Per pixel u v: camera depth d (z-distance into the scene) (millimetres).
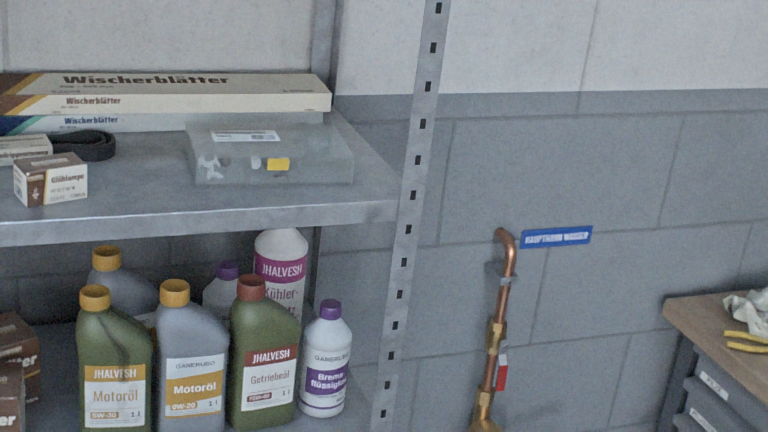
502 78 1830
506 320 2079
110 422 1412
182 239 1741
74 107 1430
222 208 1282
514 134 1891
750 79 2036
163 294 1379
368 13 1685
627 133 1984
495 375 2134
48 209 1228
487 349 2018
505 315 1989
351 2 1666
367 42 1706
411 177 1353
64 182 1240
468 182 1900
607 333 2198
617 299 2165
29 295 1685
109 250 1460
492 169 1907
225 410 1519
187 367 1417
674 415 2195
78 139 1400
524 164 1928
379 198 1362
